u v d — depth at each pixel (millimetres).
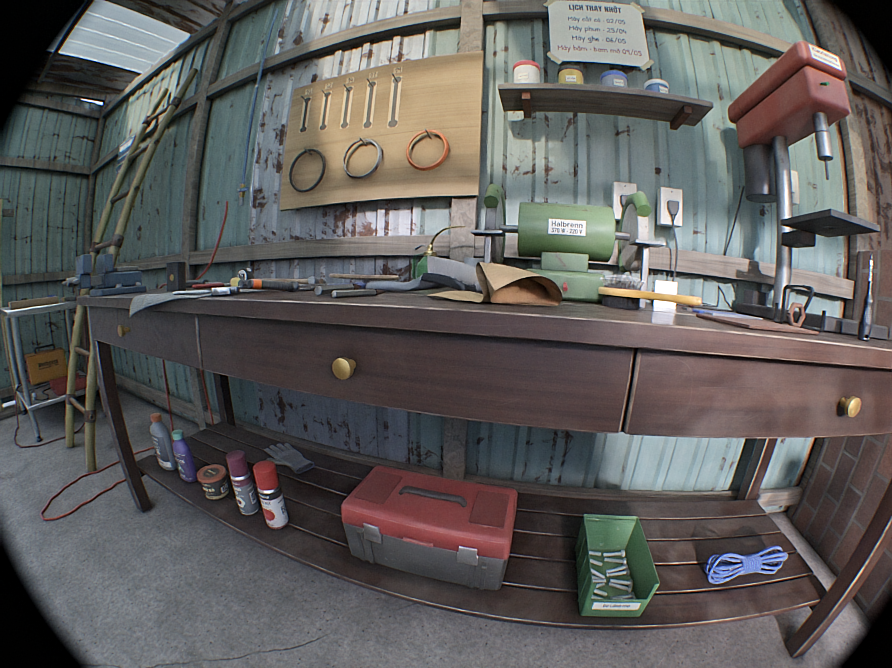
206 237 1372
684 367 352
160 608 516
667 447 1028
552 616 555
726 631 532
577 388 388
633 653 553
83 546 567
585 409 390
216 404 1538
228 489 867
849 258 726
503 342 400
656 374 362
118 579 532
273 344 485
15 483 606
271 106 1174
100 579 495
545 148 967
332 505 907
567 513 919
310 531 780
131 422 1472
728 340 310
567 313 387
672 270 902
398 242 1089
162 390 1690
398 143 1006
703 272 876
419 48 995
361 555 695
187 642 457
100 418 1408
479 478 1190
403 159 1012
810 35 562
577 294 632
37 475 730
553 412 400
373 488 754
